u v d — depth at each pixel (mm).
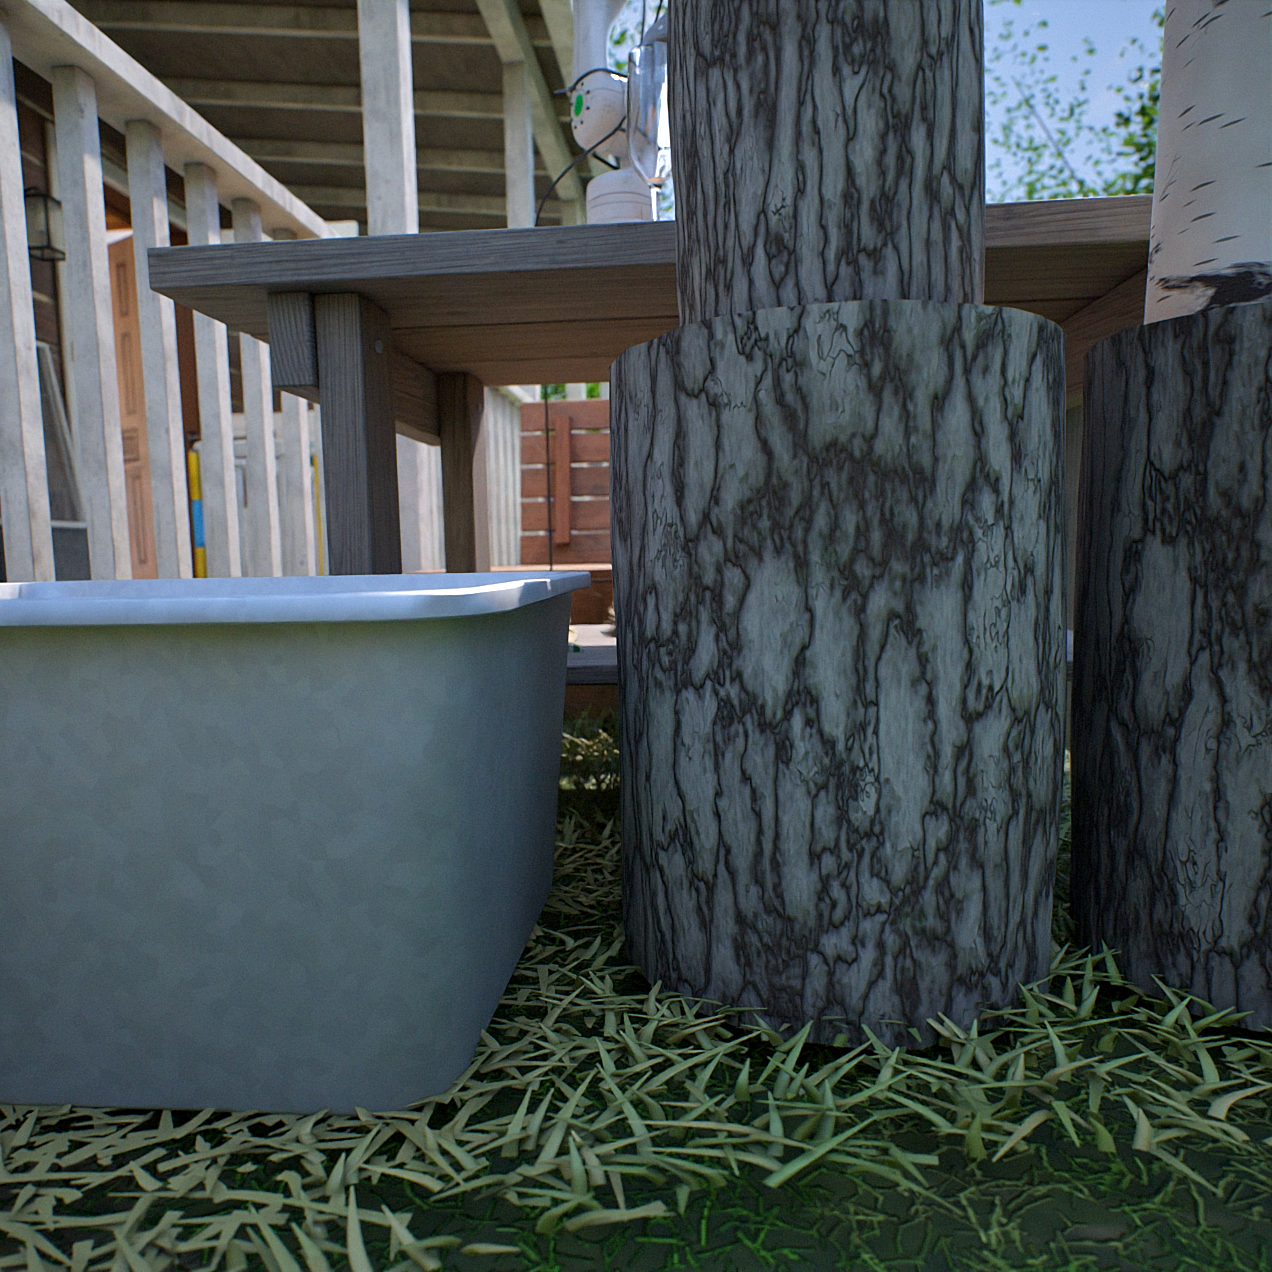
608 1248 389
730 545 484
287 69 4065
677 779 520
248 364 1410
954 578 467
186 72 4173
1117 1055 527
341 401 829
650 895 554
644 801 552
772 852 486
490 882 491
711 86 507
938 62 467
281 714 399
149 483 4904
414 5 3480
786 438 460
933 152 471
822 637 463
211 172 1276
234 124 4692
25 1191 386
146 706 404
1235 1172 428
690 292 561
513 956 574
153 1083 440
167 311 1168
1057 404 509
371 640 390
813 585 463
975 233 499
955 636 470
